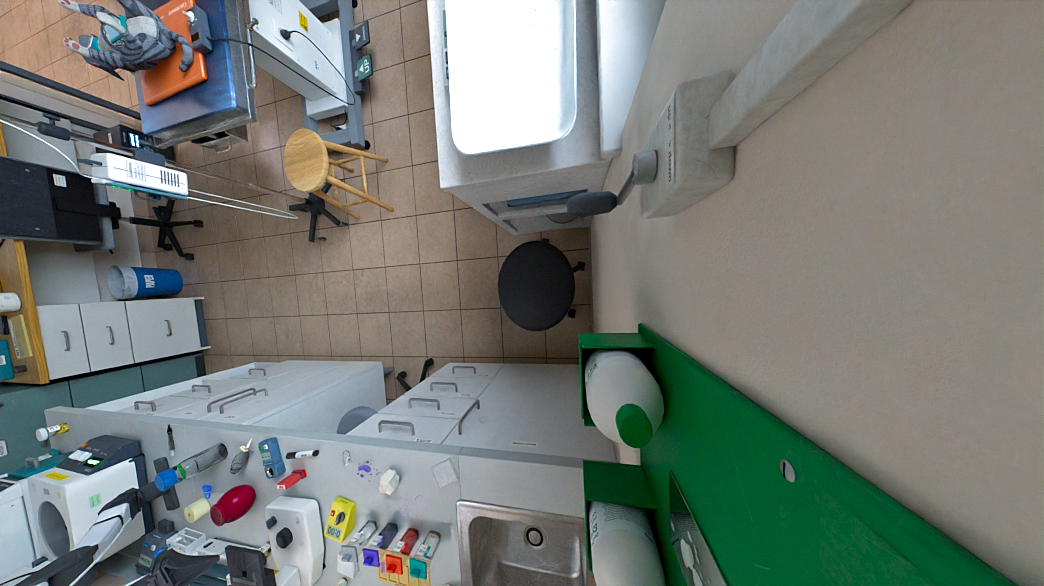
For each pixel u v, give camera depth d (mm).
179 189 1098
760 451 124
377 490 758
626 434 214
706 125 146
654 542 286
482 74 573
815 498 96
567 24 515
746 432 134
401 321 1744
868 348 83
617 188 523
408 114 1610
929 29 67
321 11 1608
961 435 63
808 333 104
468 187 680
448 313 1656
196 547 948
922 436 71
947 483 66
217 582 847
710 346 181
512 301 967
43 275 1772
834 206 92
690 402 200
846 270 89
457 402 1031
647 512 344
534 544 806
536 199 947
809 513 98
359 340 1842
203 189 2084
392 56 1602
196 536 979
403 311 1736
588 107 576
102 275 2038
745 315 143
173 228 2207
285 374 1542
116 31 889
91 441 1016
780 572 114
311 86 1503
